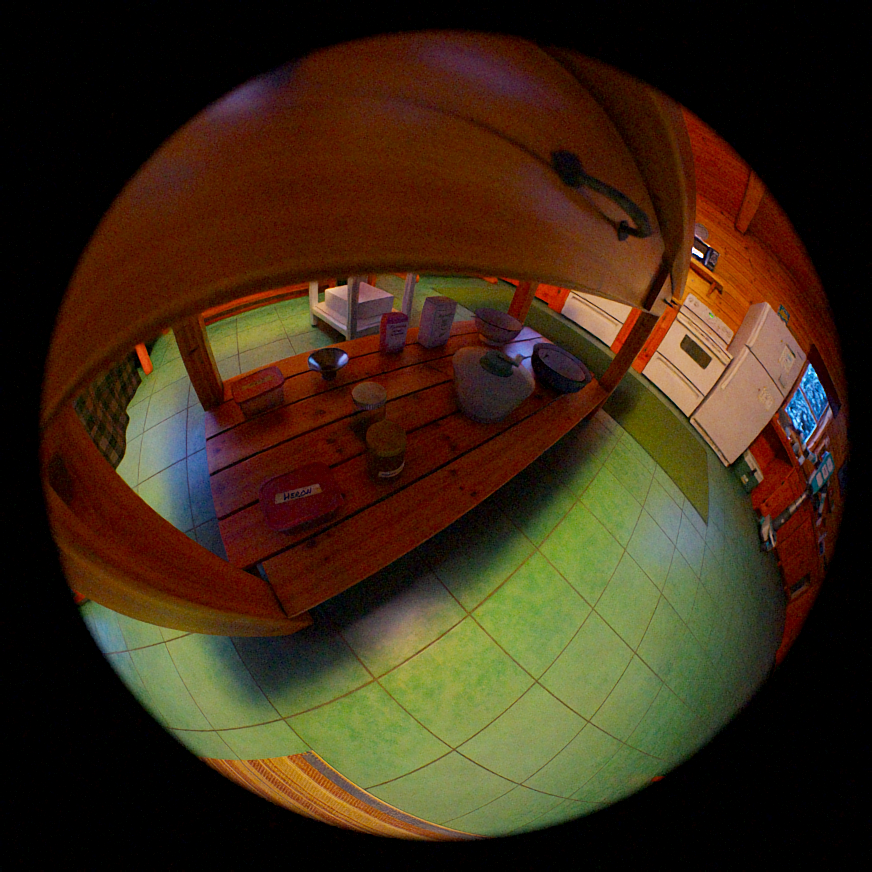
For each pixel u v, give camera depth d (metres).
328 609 0.509
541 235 0.088
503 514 0.818
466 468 0.643
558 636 0.556
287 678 0.339
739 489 1.433
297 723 0.246
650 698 0.329
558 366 1.075
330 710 0.312
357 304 1.017
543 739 0.298
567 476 0.994
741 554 0.843
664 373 2.007
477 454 0.682
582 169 0.060
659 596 0.657
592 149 0.051
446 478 0.611
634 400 1.695
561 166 0.056
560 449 1.093
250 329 1.231
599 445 1.187
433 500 0.564
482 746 0.292
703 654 0.398
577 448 1.127
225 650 0.313
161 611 0.073
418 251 0.066
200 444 0.682
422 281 2.339
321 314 1.202
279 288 0.062
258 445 0.538
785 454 0.948
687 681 0.319
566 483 0.967
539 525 0.815
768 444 1.278
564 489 0.944
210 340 1.092
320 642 0.442
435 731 0.325
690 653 0.430
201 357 0.479
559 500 0.903
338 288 1.213
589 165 0.060
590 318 2.464
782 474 0.918
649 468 1.177
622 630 0.565
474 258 0.080
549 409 0.901
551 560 0.732
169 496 0.511
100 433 0.099
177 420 0.700
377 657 0.455
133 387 0.213
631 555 0.783
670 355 1.877
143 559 0.070
